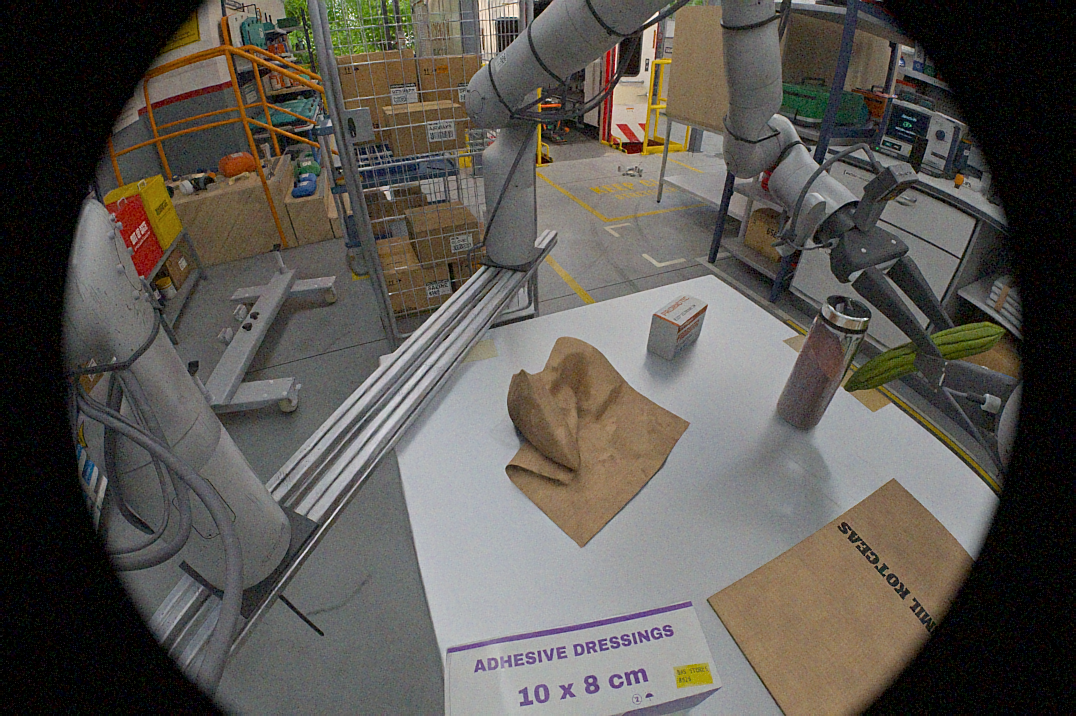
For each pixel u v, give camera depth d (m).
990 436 1.471
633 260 2.847
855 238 0.459
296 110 4.094
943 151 1.532
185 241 2.761
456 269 1.917
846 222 0.471
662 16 0.462
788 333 0.692
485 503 0.453
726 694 0.305
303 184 3.038
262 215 2.904
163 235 2.221
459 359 0.630
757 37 0.434
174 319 2.198
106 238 0.191
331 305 2.439
